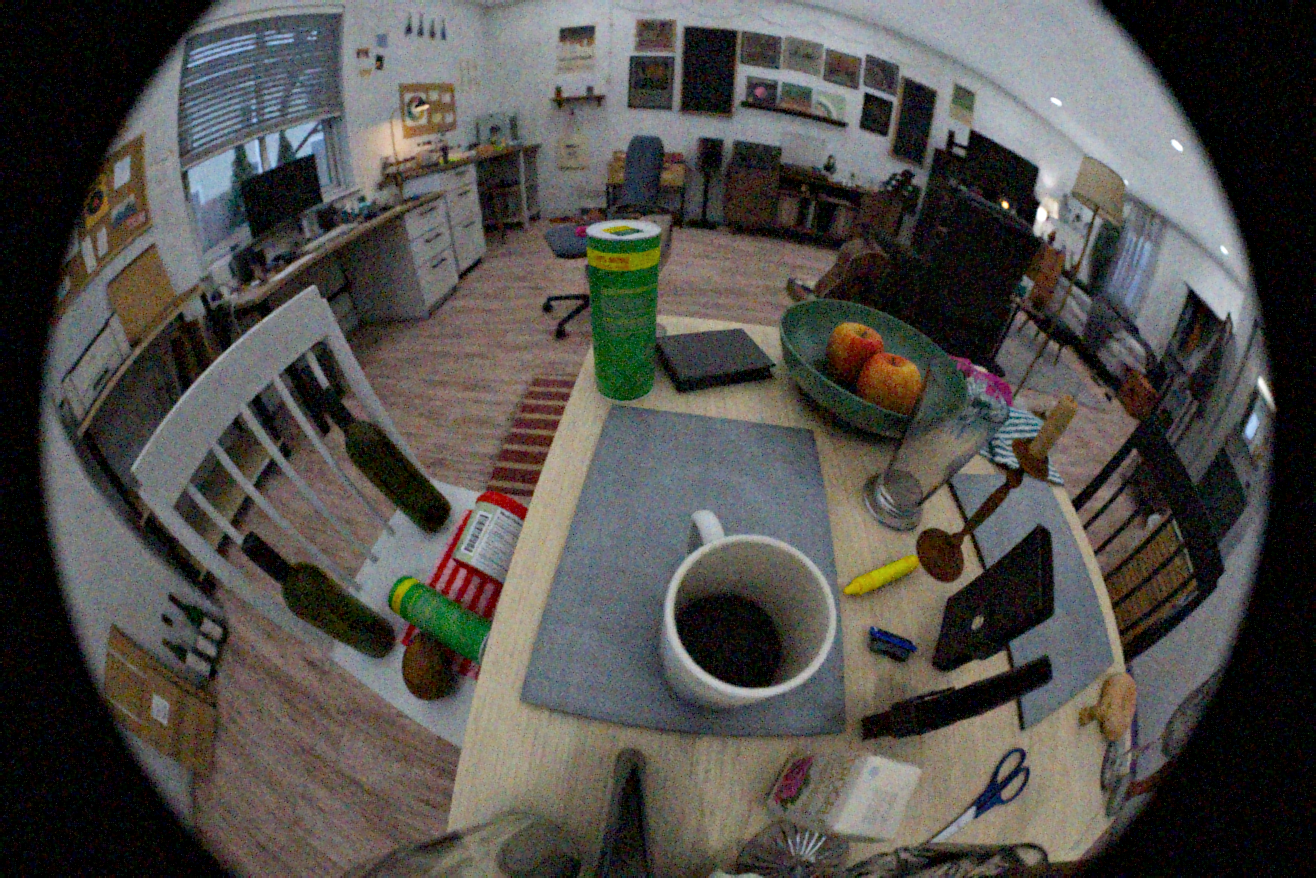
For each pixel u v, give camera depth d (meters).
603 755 0.178
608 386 0.398
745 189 3.062
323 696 0.613
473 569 0.507
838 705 0.193
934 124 2.432
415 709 0.370
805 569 0.175
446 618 0.419
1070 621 0.195
